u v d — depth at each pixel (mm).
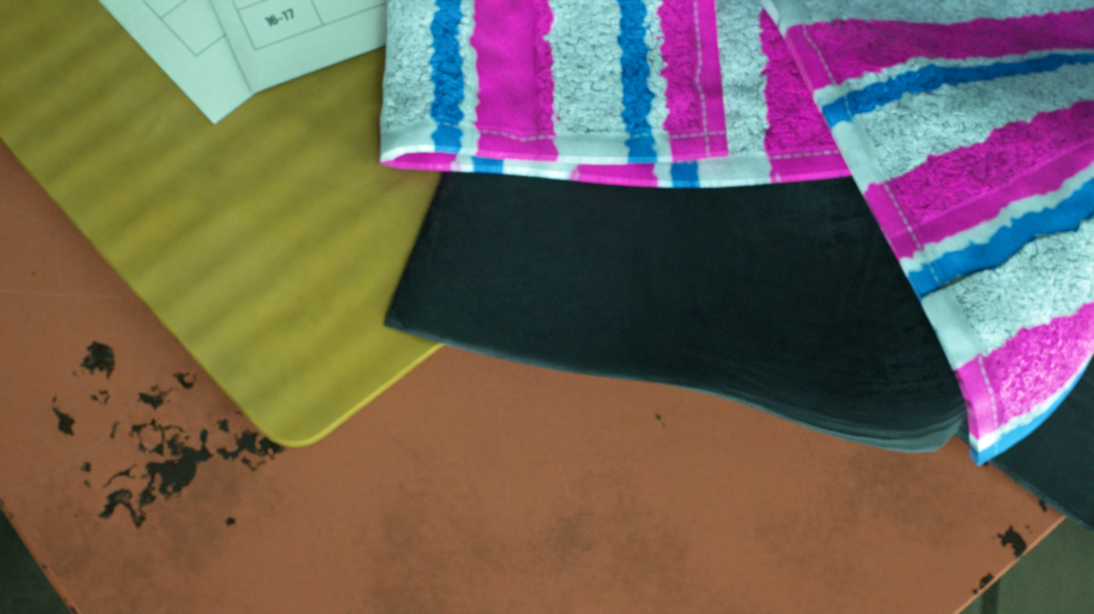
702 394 495
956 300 467
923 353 472
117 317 476
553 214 497
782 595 476
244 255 482
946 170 481
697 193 511
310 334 477
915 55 502
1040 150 477
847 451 495
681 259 501
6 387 463
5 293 473
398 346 479
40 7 502
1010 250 469
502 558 468
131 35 503
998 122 484
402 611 458
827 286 499
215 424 469
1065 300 464
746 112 504
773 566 479
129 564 450
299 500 465
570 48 511
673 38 512
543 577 468
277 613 452
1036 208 471
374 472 471
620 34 513
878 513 490
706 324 485
